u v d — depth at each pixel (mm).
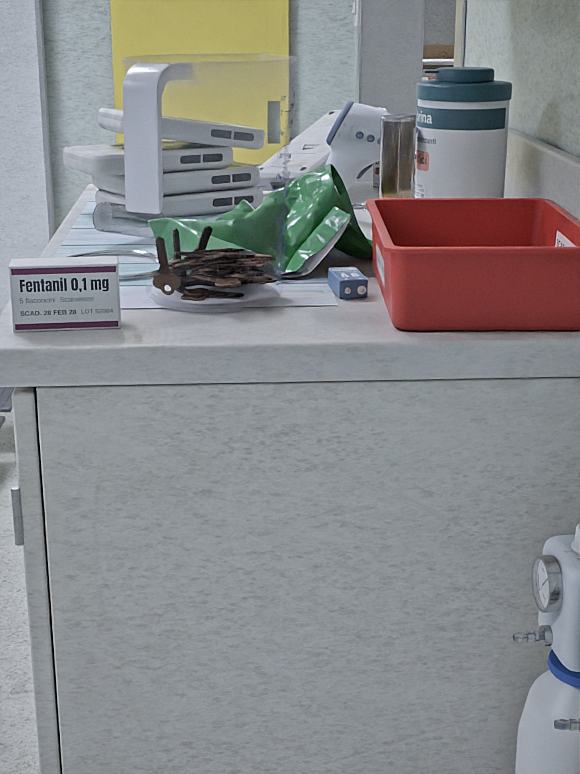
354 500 991
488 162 1385
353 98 3537
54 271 964
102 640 1017
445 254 950
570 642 894
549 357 957
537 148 1423
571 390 972
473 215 1178
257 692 1041
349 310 1043
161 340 952
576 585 879
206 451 971
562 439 984
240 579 1007
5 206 3500
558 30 1404
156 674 1030
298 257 1158
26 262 972
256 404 961
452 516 1000
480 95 1355
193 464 973
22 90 3403
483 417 975
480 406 972
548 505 1002
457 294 961
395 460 982
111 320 982
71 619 1010
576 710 916
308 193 1200
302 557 1004
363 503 992
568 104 1370
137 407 956
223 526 991
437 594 1021
